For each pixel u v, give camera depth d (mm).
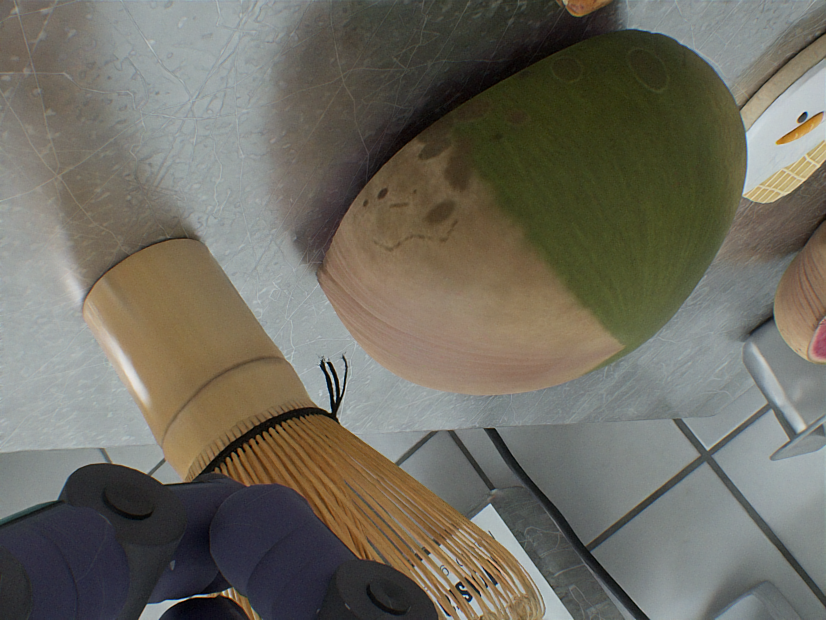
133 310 228
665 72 249
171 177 219
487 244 238
